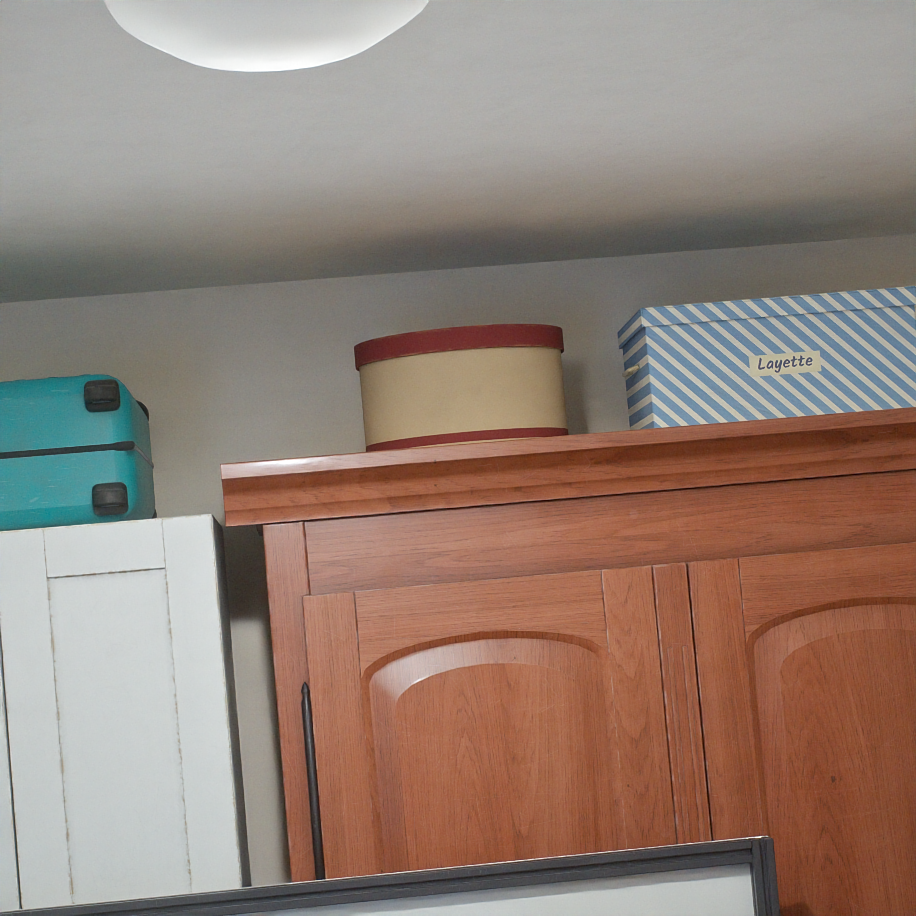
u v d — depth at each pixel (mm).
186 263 3536
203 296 3815
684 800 3218
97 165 2717
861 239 3912
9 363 3781
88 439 3240
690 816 3220
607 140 2840
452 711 3209
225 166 2792
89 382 3233
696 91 2594
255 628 3783
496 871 2978
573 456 3232
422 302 3844
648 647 3236
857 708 3256
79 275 3562
